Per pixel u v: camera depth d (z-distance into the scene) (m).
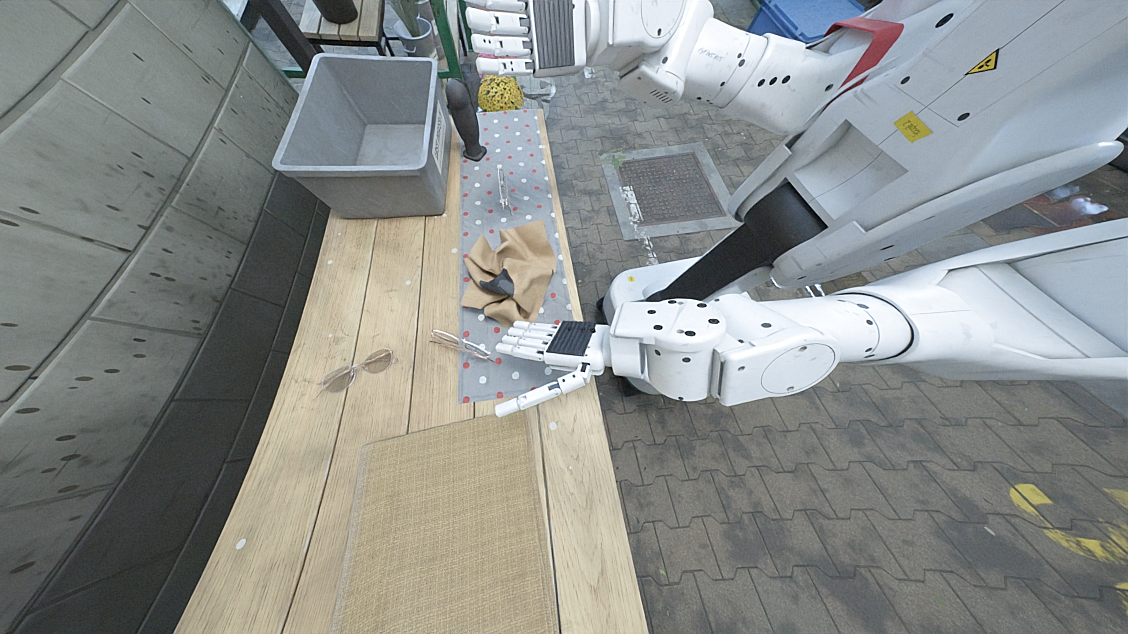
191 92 1.075
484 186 0.722
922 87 0.337
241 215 1.128
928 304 0.286
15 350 0.720
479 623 0.380
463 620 0.382
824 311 0.288
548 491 0.439
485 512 0.425
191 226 0.986
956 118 0.321
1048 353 0.282
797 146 0.454
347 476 0.453
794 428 1.204
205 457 0.956
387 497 0.431
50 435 0.744
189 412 0.927
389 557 0.407
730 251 0.605
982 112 0.309
